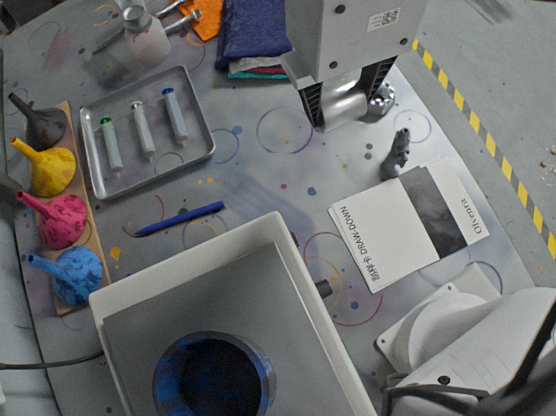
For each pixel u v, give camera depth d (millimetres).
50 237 541
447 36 1721
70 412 478
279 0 628
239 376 392
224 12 672
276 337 404
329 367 389
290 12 251
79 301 516
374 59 269
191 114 620
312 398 380
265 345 402
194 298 425
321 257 529
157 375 332
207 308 420
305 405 378
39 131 597
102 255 548
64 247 552
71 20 740
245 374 392
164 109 628
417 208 538
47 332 521
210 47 669
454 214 530
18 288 553
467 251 514
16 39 747
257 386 387
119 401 482
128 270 544
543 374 79
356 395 390
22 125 654
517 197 1430
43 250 557
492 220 525
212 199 570
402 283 508
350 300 507
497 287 493
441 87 1624
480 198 538
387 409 192
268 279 426
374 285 508
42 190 577
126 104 639
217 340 406
